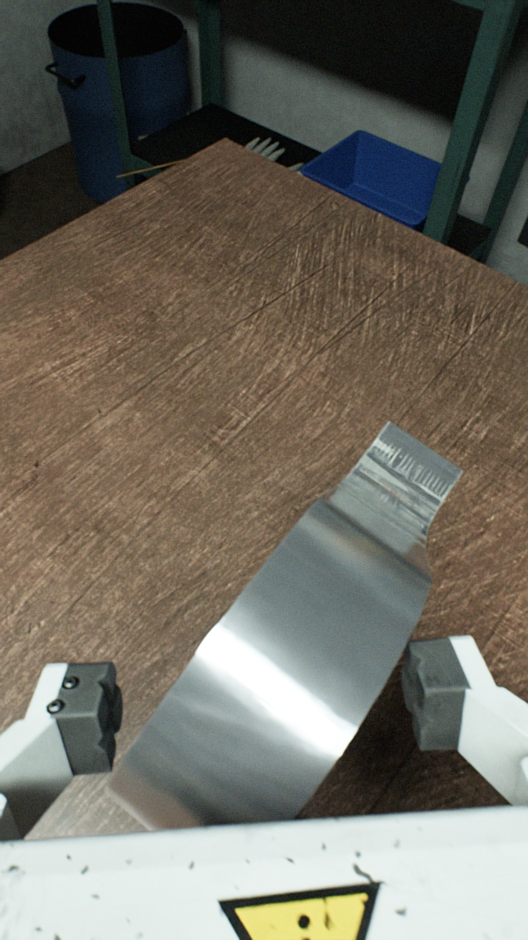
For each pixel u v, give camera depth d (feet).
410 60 5.010
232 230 2.243
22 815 0.394
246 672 0.401
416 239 2.252
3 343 1.881
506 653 1.391
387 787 1.229
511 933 0.256
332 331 1.963
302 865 0.284
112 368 1.839
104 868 0.289
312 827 0.303
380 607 0.434
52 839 0.308
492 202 4.627
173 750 0.406
